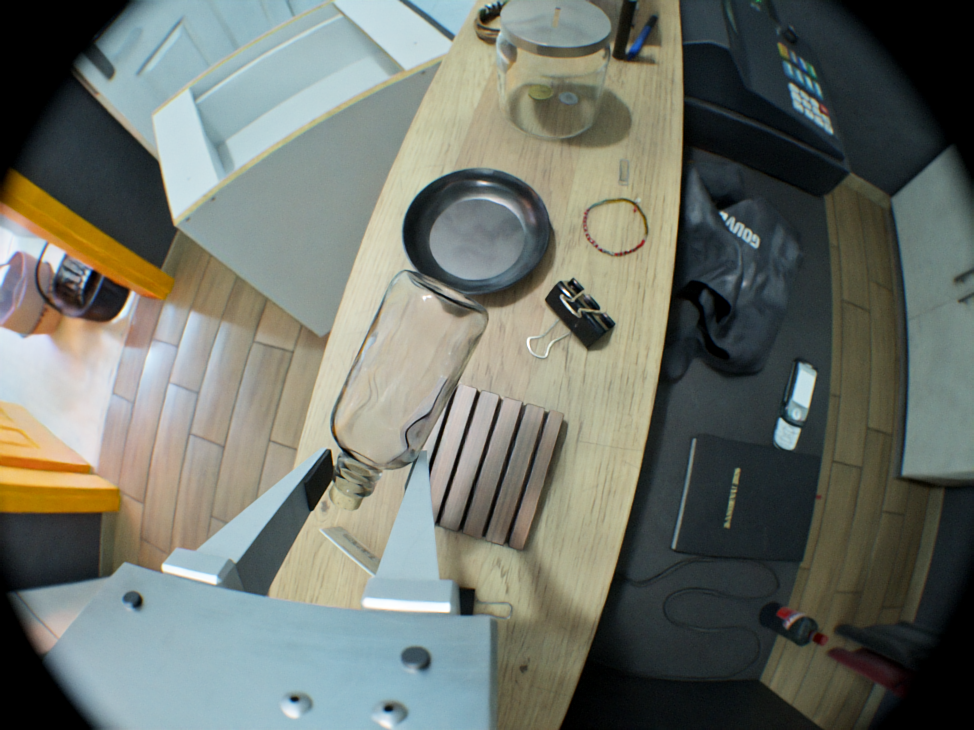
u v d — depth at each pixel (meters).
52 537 0.996
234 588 0.113
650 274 0.388
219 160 0.856
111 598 0.083
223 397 1.422
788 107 0.517
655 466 0.593
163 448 1.401
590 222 0.398
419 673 0.080
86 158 0.882
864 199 1.468
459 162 0.415
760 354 0.568
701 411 0.603
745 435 0.594
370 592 0.109
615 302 0.385
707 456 0.568
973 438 0.814
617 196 0.402
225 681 0.070
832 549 1.243
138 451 1.403
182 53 0.908
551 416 0.347
